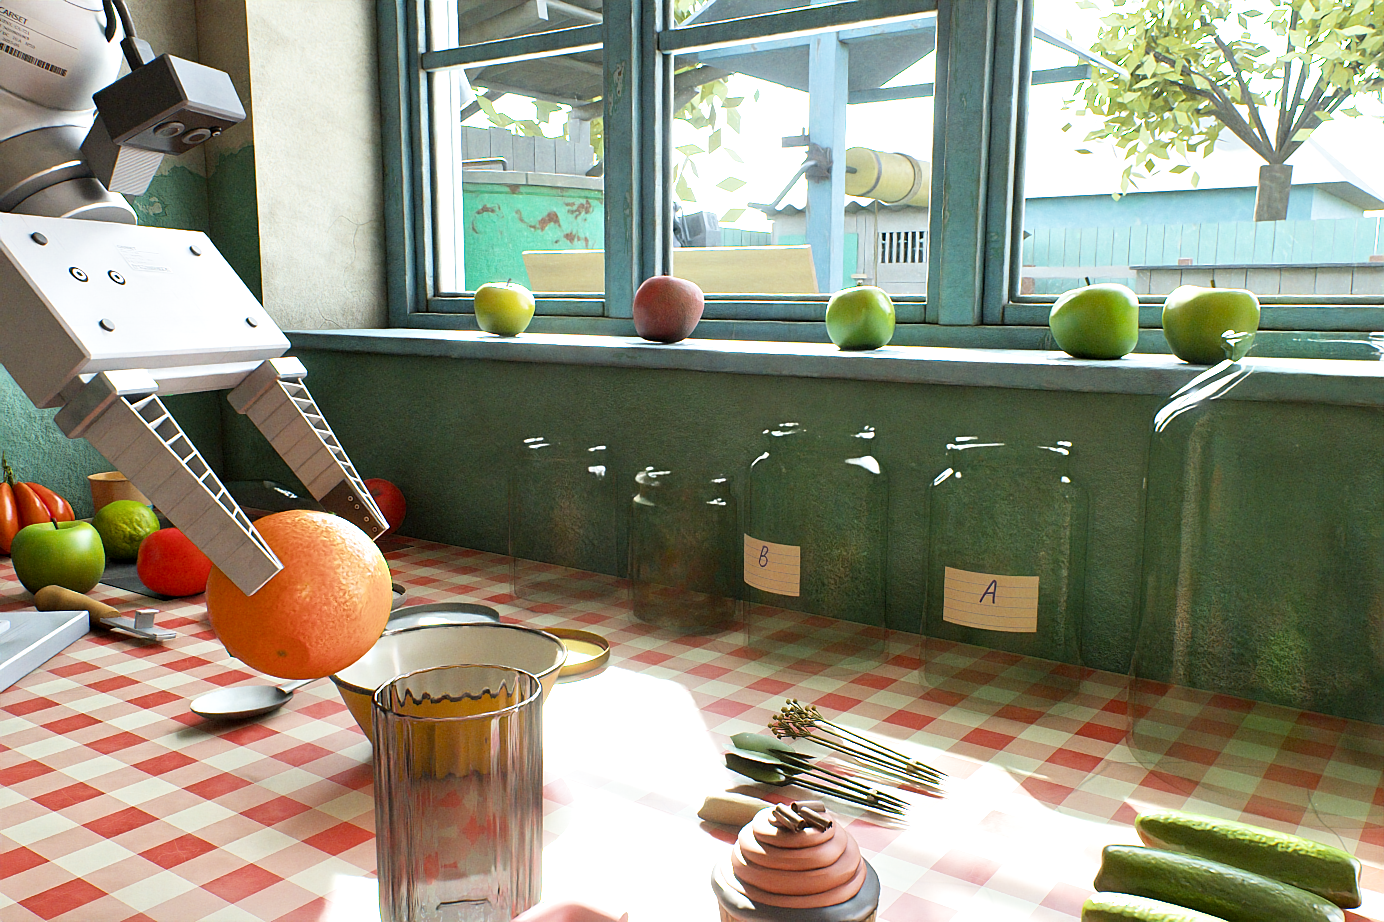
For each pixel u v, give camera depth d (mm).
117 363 480
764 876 420
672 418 1032
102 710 710
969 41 1019
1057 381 815
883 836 549
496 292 1221
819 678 774
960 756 645
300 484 1371
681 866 519
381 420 1270
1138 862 479
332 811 573
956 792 599
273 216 1370
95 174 516
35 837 547
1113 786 609
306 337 1312
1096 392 812
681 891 498
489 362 1161
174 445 486
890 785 606
